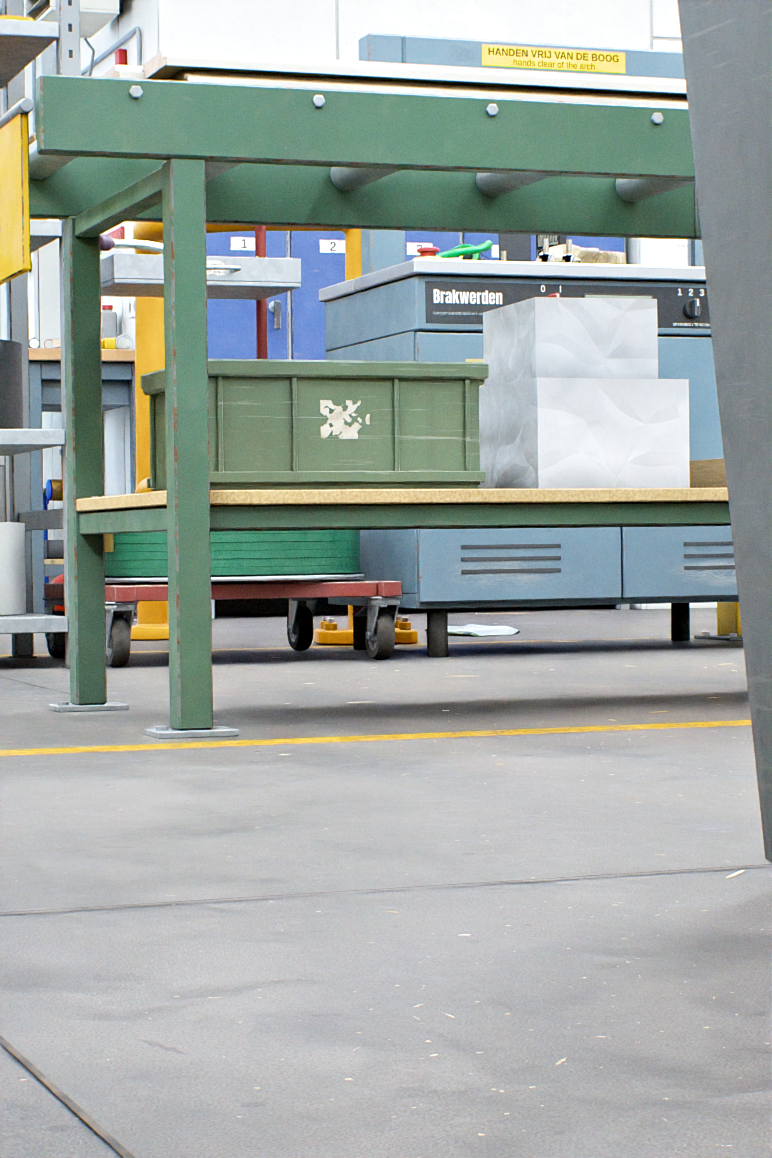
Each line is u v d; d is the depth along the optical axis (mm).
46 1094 1053
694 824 2027
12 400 4957
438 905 1591
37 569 8366
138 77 3301
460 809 2165
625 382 3417
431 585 5039
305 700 3726
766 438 1559
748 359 1572
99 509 3409
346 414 3263
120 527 3315
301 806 2207
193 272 3028
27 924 1533
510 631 6300
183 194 3023
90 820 2116
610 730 3050
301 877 1734
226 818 2118
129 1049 1146
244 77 3249
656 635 6133
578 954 1394
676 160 3243
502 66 5425
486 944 1433
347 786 2385
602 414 3406
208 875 1751
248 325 8027
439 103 3131
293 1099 1038
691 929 1479
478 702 3626
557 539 5132
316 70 3268
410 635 5769
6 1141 971
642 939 1444
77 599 3544
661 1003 1243
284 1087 1061
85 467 3546
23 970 1365
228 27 8512
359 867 1784
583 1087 1053
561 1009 1230
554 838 1943
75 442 3541
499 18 8849
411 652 5345
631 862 1792
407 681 4209
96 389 3550
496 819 2083
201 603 3036
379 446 3280
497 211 3774
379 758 2694
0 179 3124
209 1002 1262
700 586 5244
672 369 5217
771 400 1549
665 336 5253
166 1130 986
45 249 9329
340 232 8130
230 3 8514
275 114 3058
